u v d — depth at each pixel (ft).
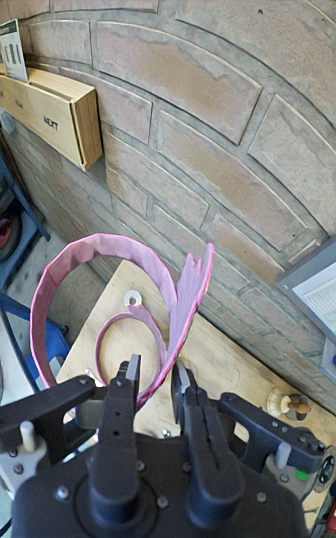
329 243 0.546
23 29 0.446
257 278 0.991
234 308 1.387
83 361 1.446
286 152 0.485
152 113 0.659
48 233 4.412
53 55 0.582
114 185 1.186
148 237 1.417
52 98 0.606
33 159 1.841
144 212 1.207
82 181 1.420
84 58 0.561
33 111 0.757
